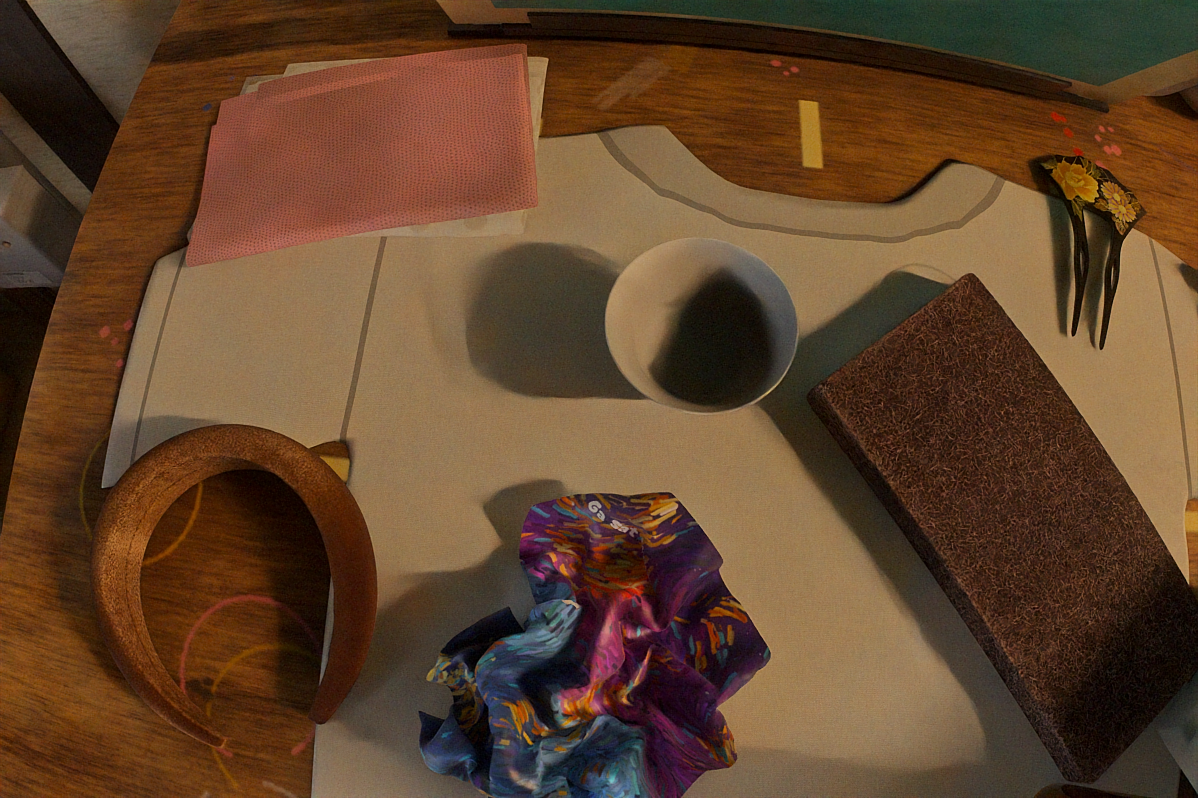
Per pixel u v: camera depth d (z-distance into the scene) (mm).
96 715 369
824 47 452
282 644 382
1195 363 413
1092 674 341
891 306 426
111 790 357
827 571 386
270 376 422
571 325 426
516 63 471
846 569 385
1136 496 367
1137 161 460
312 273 440
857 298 427
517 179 441
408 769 361
